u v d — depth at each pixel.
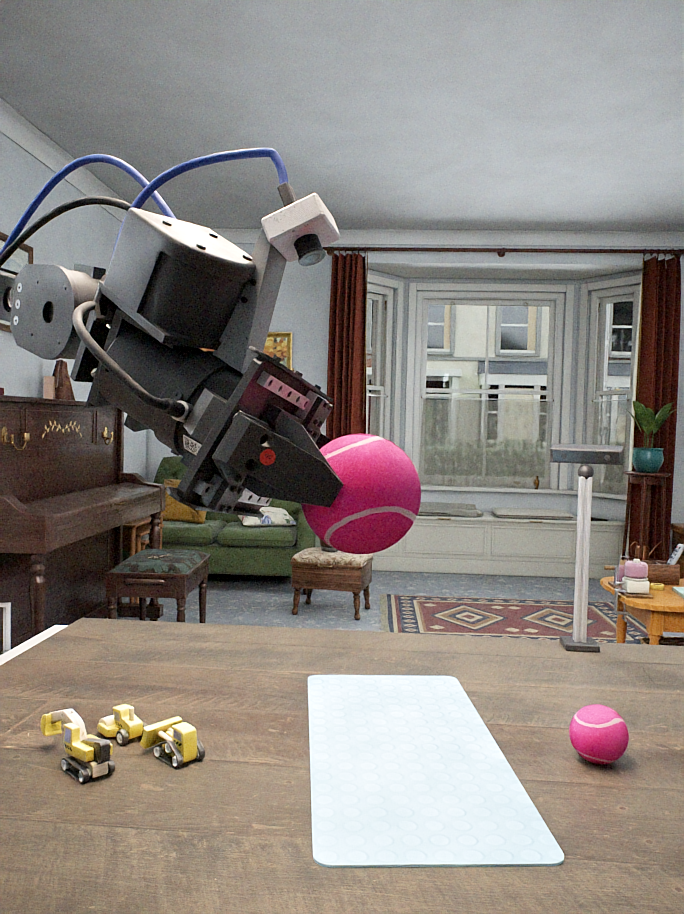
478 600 5.109
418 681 1.194
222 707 1.073
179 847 0.719
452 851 0.718
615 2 2.614
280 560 5.142
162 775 0.864
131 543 4.511
